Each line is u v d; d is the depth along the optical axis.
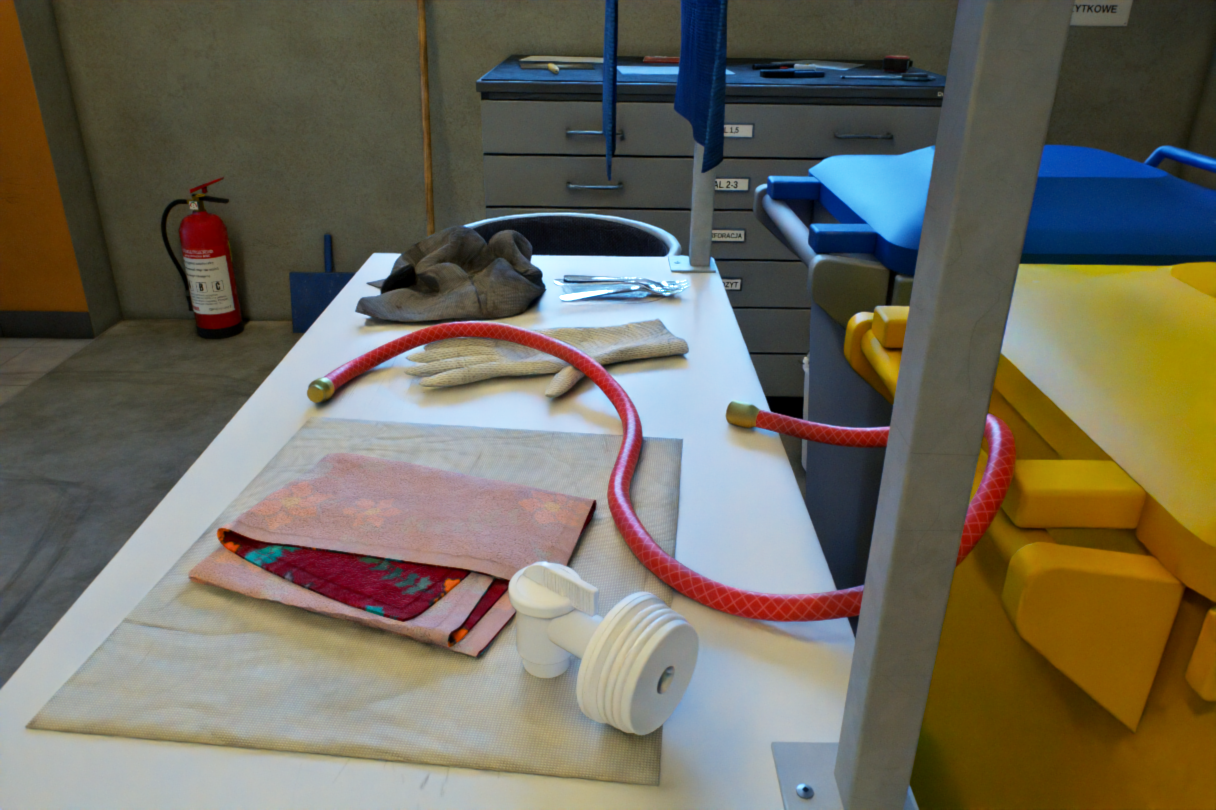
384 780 0.406
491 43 2.919
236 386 2.784
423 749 0.421
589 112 2.223
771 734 0.434
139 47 2.921
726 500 0.629
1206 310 0.642
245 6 2.871
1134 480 0.521
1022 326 0.701
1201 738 0.523
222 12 2.878
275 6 2.871
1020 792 0.710
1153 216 1.002
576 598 0.439
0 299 3.071
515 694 0.454
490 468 0.663
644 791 0.403
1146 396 0.571
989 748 0.770
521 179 2.292
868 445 0.672
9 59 2.748
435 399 0.772
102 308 3.173
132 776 0.406
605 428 0.727
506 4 2.870
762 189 1.343
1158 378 0.589
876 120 2.233
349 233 3.181
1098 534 0.572
